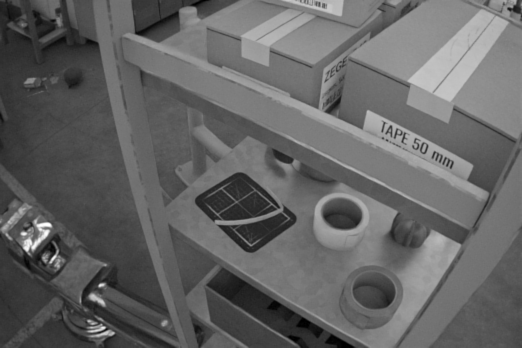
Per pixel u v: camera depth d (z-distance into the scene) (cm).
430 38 49.9
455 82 43.2
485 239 37.9
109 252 226.9
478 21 55.5
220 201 92.3
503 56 48.8
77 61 359.0
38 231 170.5
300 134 46.8
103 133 292.8
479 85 43.4
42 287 207.8
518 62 48.2
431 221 46.6
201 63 50.6
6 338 183.6
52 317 196.3
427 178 39.9
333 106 56.2
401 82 43.2
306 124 45.4
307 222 89.6
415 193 41.9
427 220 46.9
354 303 71.6
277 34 49.9
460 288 43.7
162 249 90.0
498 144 39.3
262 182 96.8
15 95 325.1
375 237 87.3
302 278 80.5
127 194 255.8
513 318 201.7
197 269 223.0
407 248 85.5
